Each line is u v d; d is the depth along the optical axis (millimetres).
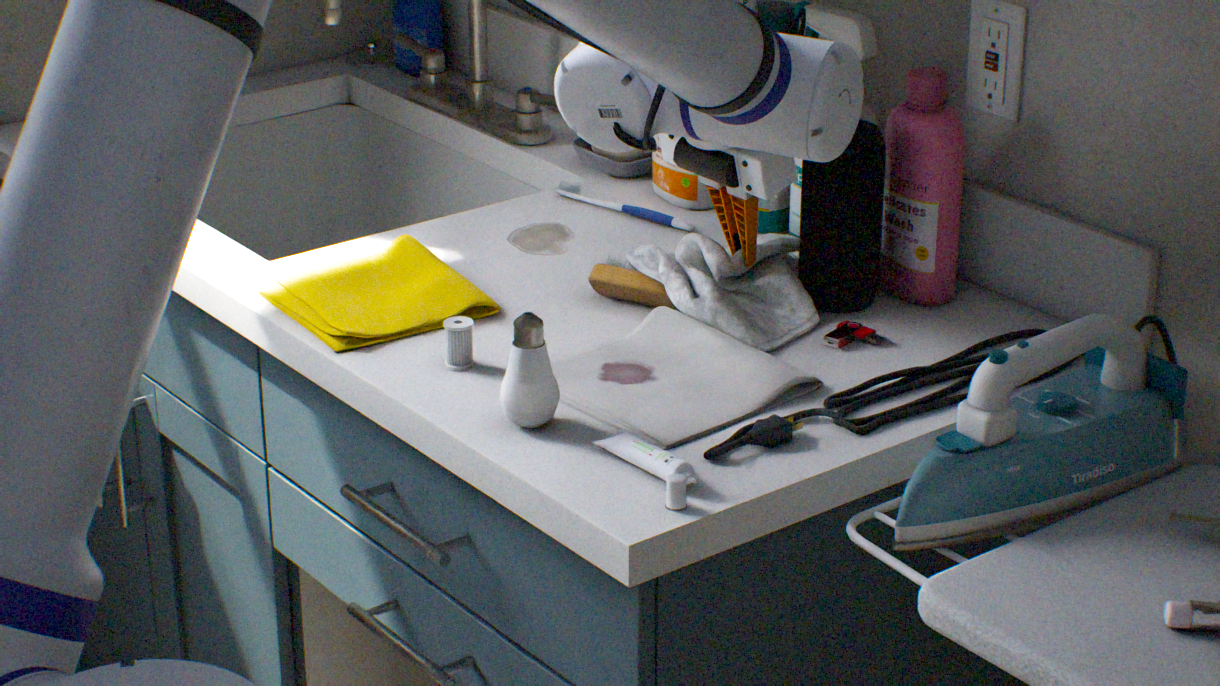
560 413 1916
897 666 1982
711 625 1807
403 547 2048
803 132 1769
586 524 1740
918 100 2074
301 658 2344
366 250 2274
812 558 1859
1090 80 2024
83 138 1298
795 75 1761
